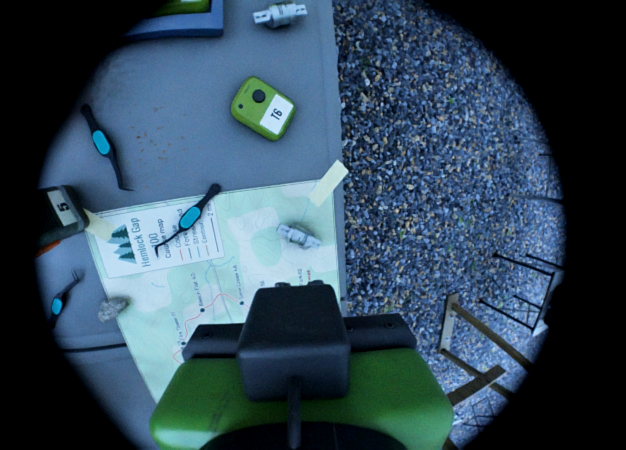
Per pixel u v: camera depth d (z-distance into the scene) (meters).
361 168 1.150
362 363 0.078
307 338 0.063
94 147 0.241
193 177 0.282
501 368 1.220
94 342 0.291
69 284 0.255
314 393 0.064
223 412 0.063
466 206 1.407
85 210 0.252
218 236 0.307
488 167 1.405
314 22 0.275
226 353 0.088
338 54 0.985
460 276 1.550
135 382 0.321
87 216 0.251
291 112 0.277
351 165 1.133
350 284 1.290
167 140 0.264
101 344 0.295
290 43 0.274
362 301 1.344
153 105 0.250
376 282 1.346
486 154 1.360
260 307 0.079
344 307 0.394
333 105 0.309
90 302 0.278
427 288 1.477
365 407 0.062
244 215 0.310
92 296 0.278
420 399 0.062
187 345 0.092
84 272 0.268
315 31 0.278
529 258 1.813
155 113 0.253
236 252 0.318
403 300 1.439
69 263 0.260
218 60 0.257
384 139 1.138
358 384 0.070
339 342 0.061
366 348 0.088
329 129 0.315
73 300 0.271
